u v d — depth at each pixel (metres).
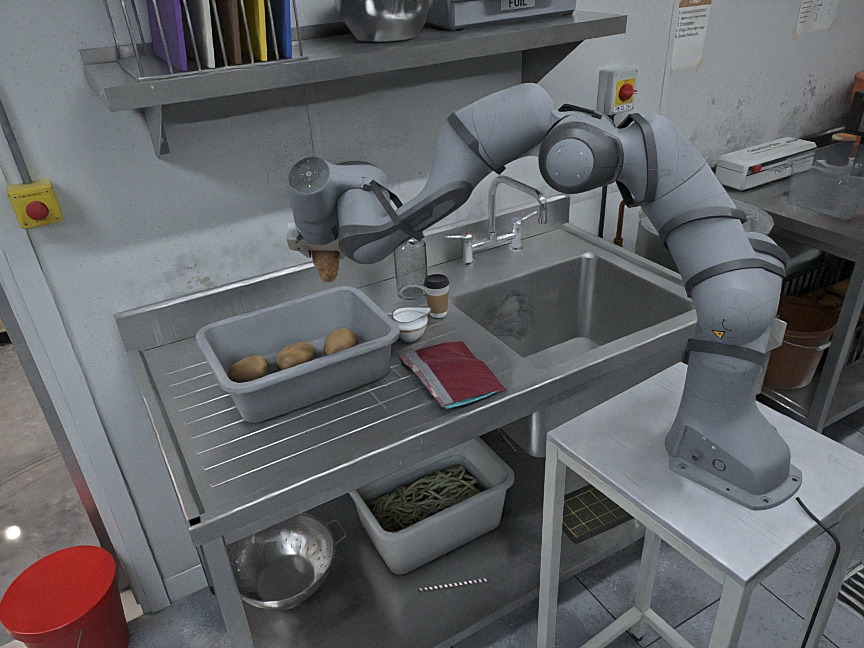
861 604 2.139
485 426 1.455
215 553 1.218
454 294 1.863
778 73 2.470
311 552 1.942
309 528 1.959
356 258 1.164
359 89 1.698
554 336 2.138
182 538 2.019
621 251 2.020
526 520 2.048
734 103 2.421
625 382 1.723
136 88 1.185
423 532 1.835
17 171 1.408
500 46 1.509
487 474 2.055
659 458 1.205
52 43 1.346
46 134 1.406
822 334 2.368
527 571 1.889
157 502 1.921
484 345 1.630
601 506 2.079
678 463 1.179
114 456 1.780
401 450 1.331
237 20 1.238
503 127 1.024
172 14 1.199
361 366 1.470
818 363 2.641
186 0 1.295
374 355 1.472
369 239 1.132
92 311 1.603
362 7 1.402
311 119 1.666
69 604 1.774
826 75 2.613
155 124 1.382
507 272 1.964
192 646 1.969
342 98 1.686
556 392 1.500
